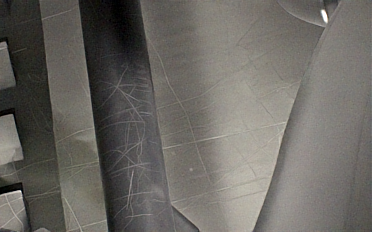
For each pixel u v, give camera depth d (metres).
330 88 0.165
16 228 0.450
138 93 0.367
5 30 0.485
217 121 0.419
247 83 0.420
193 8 0.437
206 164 0.414
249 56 0.424
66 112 0.438
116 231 0.351
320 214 0.149
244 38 0.427
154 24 0.440
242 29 0.428
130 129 0.360
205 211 0.408
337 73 0.167
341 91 0.163
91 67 0.374
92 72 0.374
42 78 0.471
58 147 0.434
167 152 0.420
